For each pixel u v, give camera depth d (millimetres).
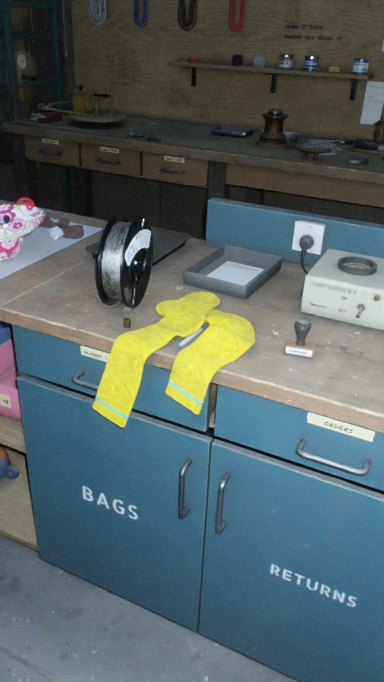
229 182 2931
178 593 1461
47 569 1753
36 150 3357
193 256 1584
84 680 1468
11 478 1862
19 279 1406
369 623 1214
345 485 1098
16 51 3573
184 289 1389
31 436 1453
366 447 1034
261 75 3297
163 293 1365
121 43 3579
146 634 1581
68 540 1577
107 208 4169
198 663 1516
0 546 1822
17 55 3587
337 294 1230
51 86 3947
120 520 1439
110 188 4086
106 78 3721
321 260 1325
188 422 1198
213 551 1335
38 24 3794
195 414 1180
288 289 1411
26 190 3515
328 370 1088
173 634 1584
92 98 3825
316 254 1533
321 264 1303
